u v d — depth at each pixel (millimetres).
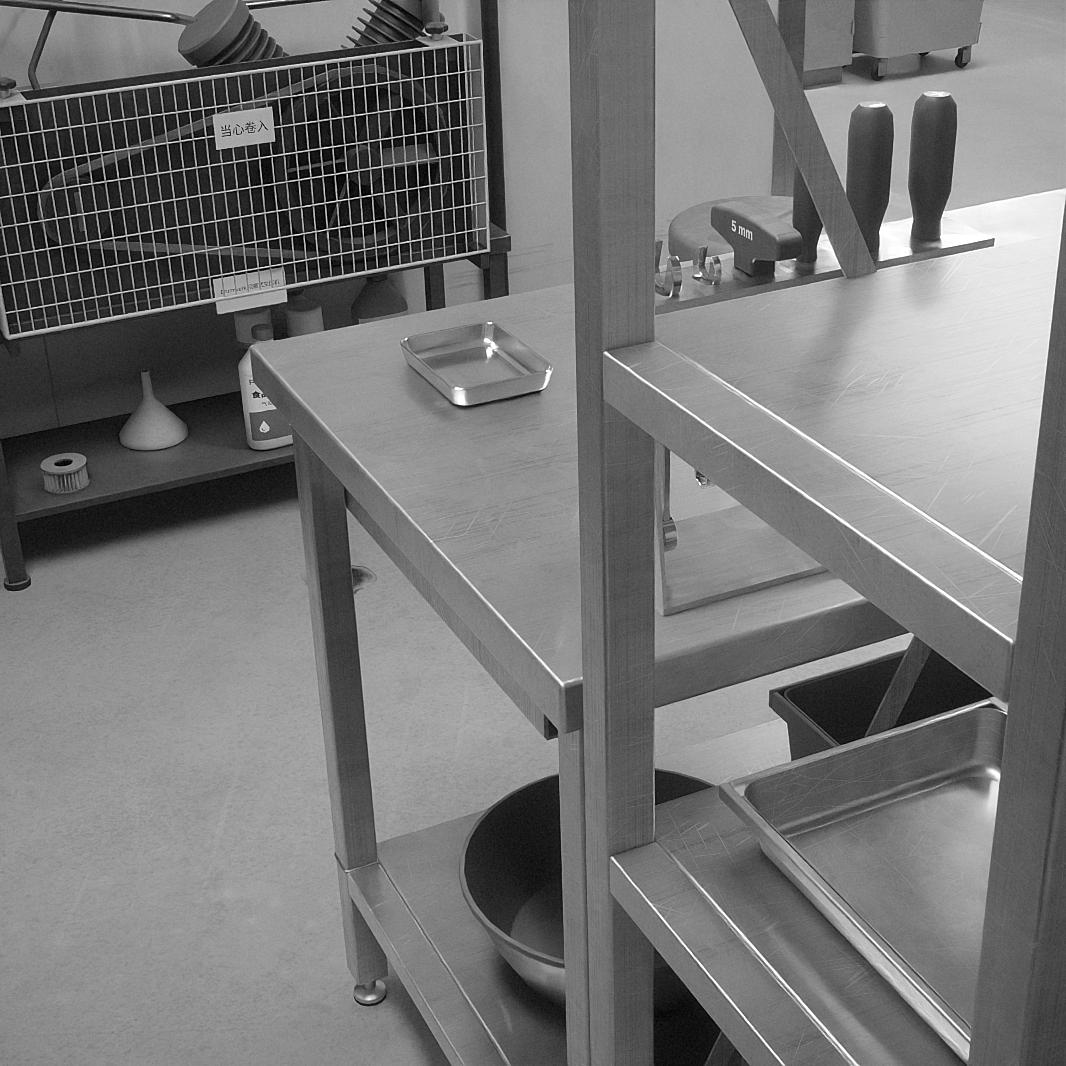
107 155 2650
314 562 1736
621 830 1126
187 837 2301
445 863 1919
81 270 2730
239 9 2787
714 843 1138
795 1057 969
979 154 4988
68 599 2874
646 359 956
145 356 3264
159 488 2946
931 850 1118
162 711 2569
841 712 1939
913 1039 978
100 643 2747
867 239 1201
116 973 2073
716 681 1184
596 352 975
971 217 1948
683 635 1177
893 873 1099
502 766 2419
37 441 3109
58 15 2950
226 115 2652
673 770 2059
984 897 1076
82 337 3197
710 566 1248
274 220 2833
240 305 2862
